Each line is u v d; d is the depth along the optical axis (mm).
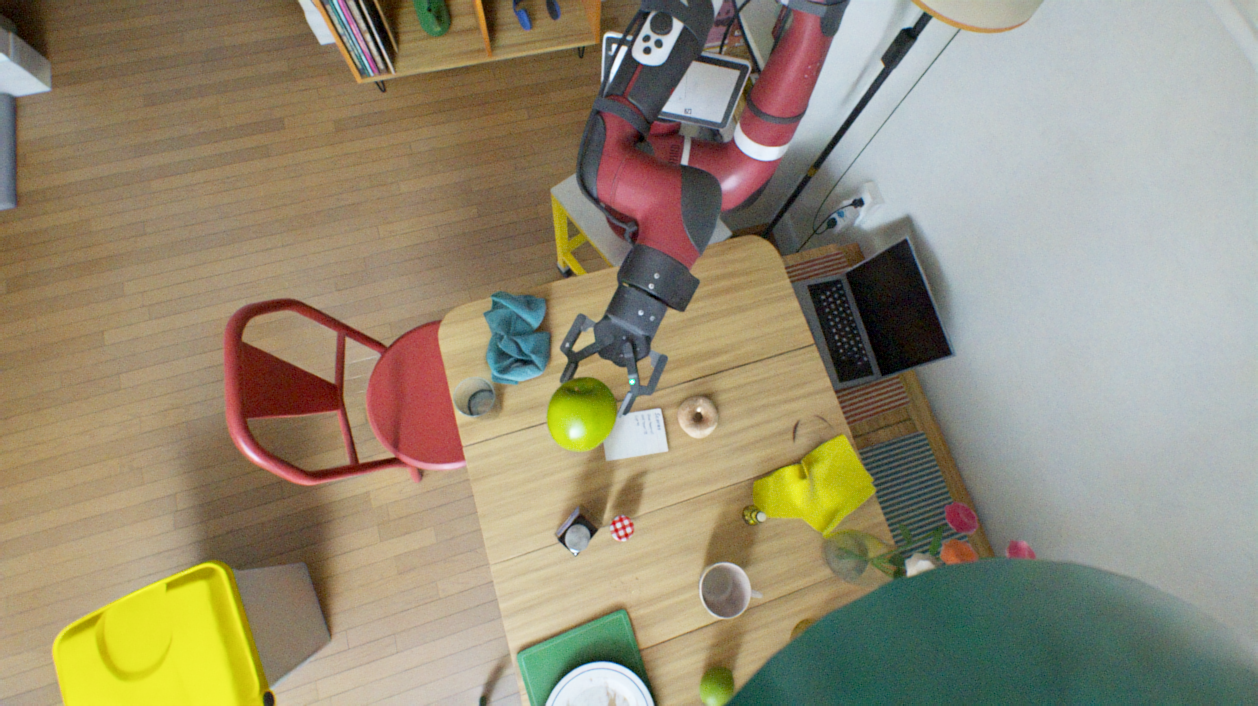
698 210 619
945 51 1093
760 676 150
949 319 1286
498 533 946
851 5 1042
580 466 993
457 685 1519
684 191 616
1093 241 910
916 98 1201
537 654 895
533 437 998
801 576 981
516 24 1953
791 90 794
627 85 645
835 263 1470
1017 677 128
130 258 1749
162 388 1650
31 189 1776
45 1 1976
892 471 1326
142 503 1557
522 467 981
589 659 902
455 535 1626
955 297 1249
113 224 1773
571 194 1353
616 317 635
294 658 1312
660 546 969
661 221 625
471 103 2046
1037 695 124
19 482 1536
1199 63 709
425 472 1666
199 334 1706
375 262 1834
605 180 644
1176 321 820
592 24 1945
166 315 1711
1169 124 761
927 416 1413
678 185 621
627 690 881
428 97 2034
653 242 626
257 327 1732
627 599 939
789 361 1093
